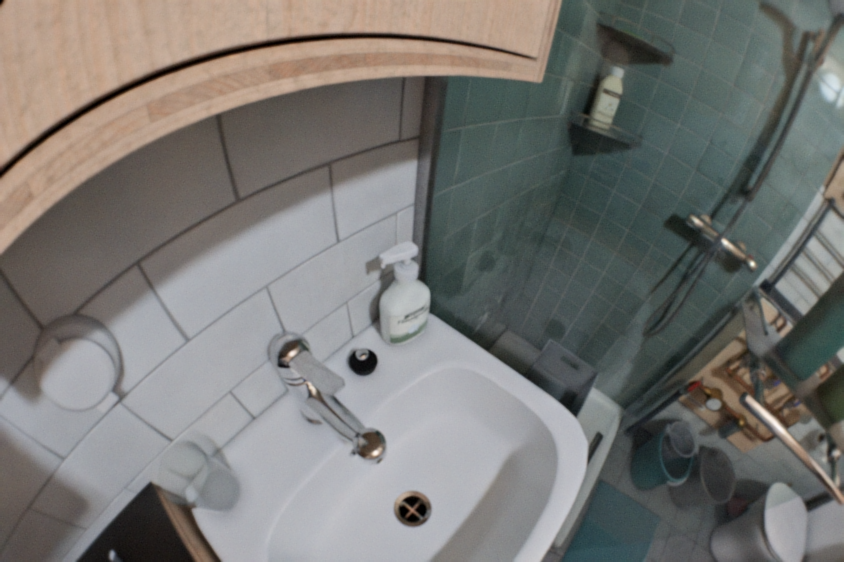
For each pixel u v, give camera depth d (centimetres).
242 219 22.7
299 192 26.2
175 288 20.2
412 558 40.6
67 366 11.2
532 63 17.6
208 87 5.7
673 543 100.4
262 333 32.4
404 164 35.5
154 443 24.0
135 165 12.0
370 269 43.1
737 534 82.1
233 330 28.4
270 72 7.0
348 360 46.1
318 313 39.1
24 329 7.8
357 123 26.1
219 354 28.1
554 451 42.0
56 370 10.2
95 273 12.8
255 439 36.3
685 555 95.9
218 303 25.1
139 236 15.1
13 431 7.1
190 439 29.0
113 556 16.4
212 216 20.1
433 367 47.4
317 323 40.3
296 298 34.2
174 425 26.0
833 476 14.9
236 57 5.7
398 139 31.9
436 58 11.8
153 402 22.4
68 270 10.5
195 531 26.9
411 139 33.6
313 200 28.2
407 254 37.0
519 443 49.7
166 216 16.4
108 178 10.6
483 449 52.6
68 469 13.4
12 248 5.4
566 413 44.9
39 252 7.7
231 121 16.3
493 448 52.4
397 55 10.2
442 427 54.5
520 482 47.7
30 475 8.6
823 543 44.0
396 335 46.2
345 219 33.5
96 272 12.8
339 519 42.3
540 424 44.8
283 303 32.9
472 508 46.5
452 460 51.5
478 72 14.6
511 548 35.0
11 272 5.8
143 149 11.8
